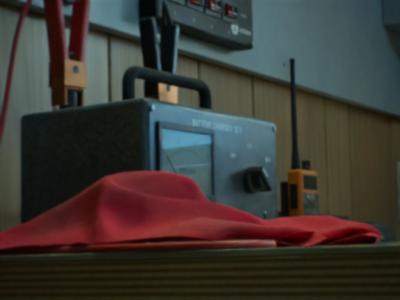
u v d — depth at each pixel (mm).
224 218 809
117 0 1191
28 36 1083
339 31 1749
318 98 1706
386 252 592
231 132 940
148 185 818
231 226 739
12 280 741
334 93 1710
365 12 1859
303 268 619
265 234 750
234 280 644
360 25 1833
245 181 948
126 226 790
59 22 925
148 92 1047
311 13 1656
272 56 1523
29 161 912
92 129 871
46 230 822
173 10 1239
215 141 917
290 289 623
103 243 726
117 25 1187
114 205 793
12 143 1049
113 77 1209
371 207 1869
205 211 810
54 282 720
